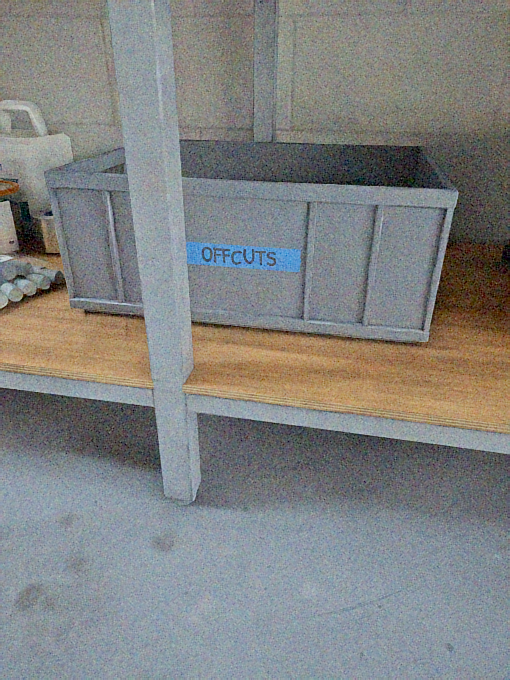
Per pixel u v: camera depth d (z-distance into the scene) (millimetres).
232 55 999
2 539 615
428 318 612
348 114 1007
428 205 549
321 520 641
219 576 570
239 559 590
